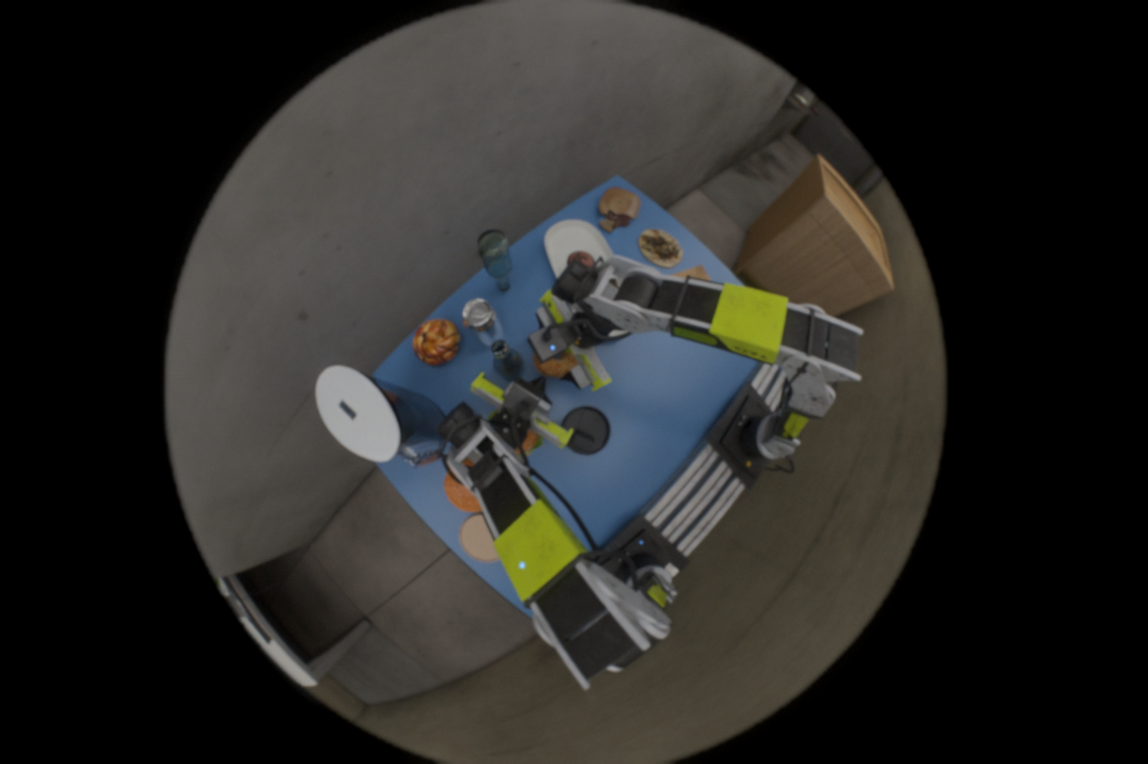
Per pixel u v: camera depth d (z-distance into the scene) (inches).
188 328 5.58
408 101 8.91
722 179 64.86
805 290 46.20
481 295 25.37
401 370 24.20
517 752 15.30
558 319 19.16
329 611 44.60
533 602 7.89
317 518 41.95
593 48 10.89
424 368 24.30
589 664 5.64
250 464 17.60
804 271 42.64
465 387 24.23
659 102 21.59
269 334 13.26
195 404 8.24
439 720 27.85
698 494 22.19
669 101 22.10
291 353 16.34
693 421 24.60
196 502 8.84
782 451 17.64
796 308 8.85
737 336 9.79
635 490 23.63
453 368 24.40
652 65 14.74
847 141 40.50
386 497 50.35
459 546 22.39
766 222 51.12
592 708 21.52
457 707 32.19
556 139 19.88
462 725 25.19
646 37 10.17
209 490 11.55
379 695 39.95
